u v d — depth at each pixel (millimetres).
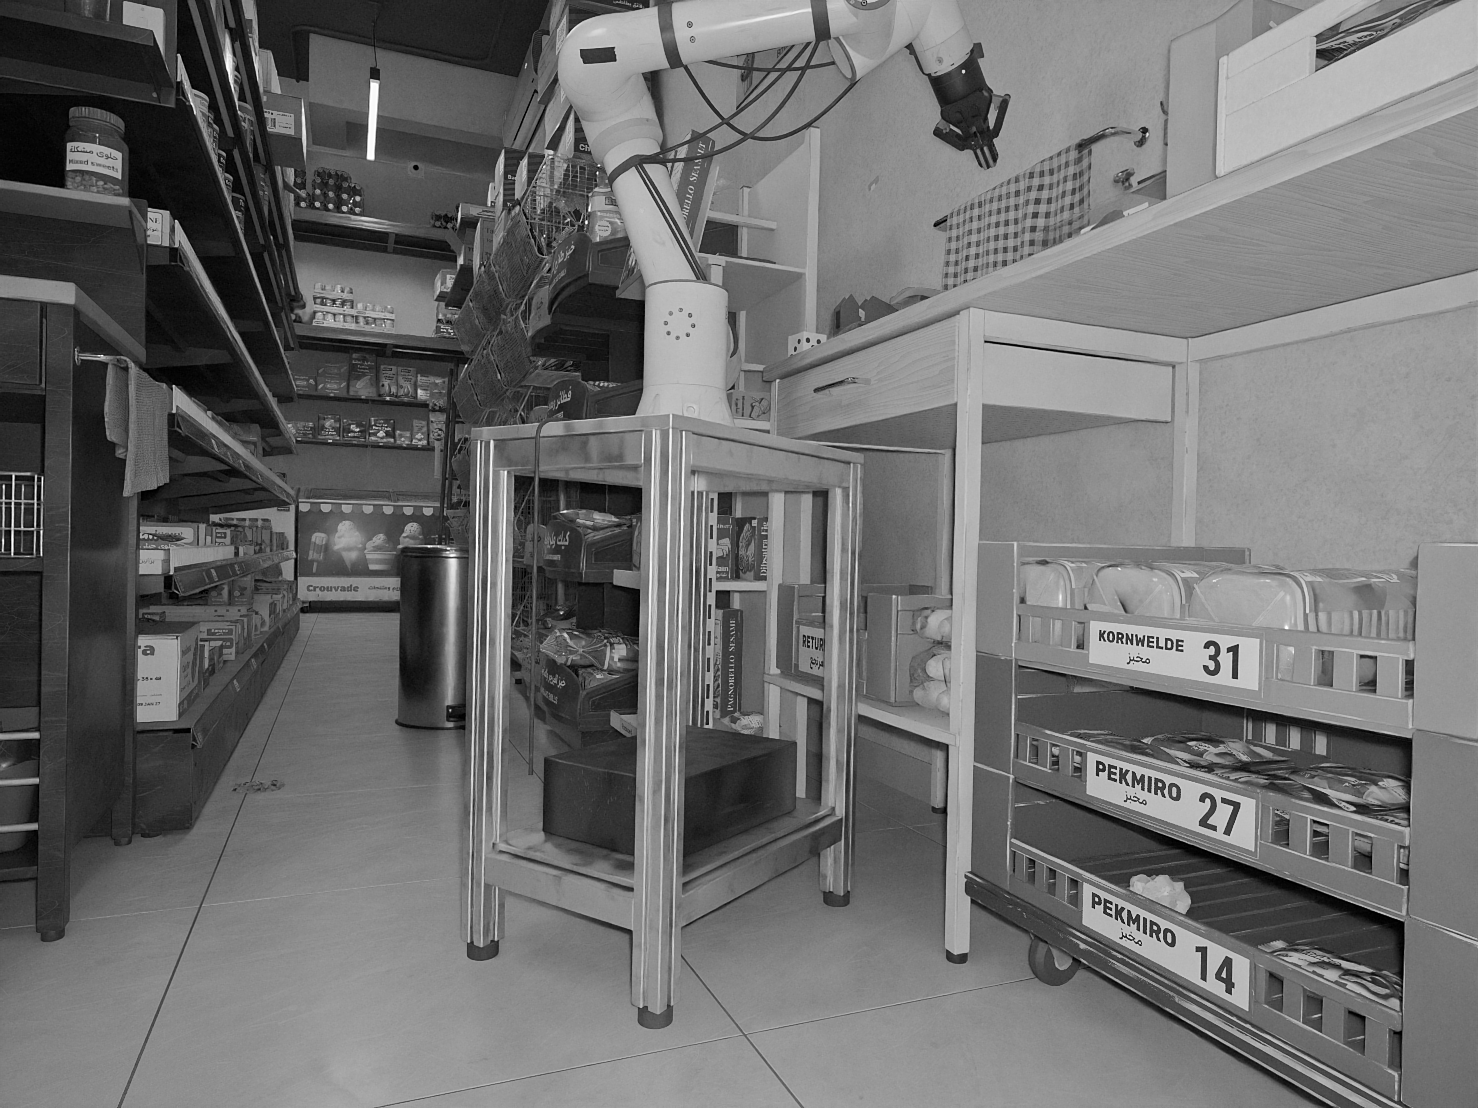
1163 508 1429
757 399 1842
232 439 2513
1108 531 1532
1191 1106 911
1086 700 1244
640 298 2040
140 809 1642
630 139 1407
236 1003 1071
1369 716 729
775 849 1229
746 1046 1001
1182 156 971
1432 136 699
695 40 1274
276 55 6865
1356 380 1160
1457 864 670
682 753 1048
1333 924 1041
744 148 2994
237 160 2701
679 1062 967
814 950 1244
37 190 1449
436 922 1309
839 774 1390
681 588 1040
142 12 1595
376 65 6388
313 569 6643
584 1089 916
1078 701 1239
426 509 6931
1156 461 1443
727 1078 940
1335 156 743
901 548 2104
